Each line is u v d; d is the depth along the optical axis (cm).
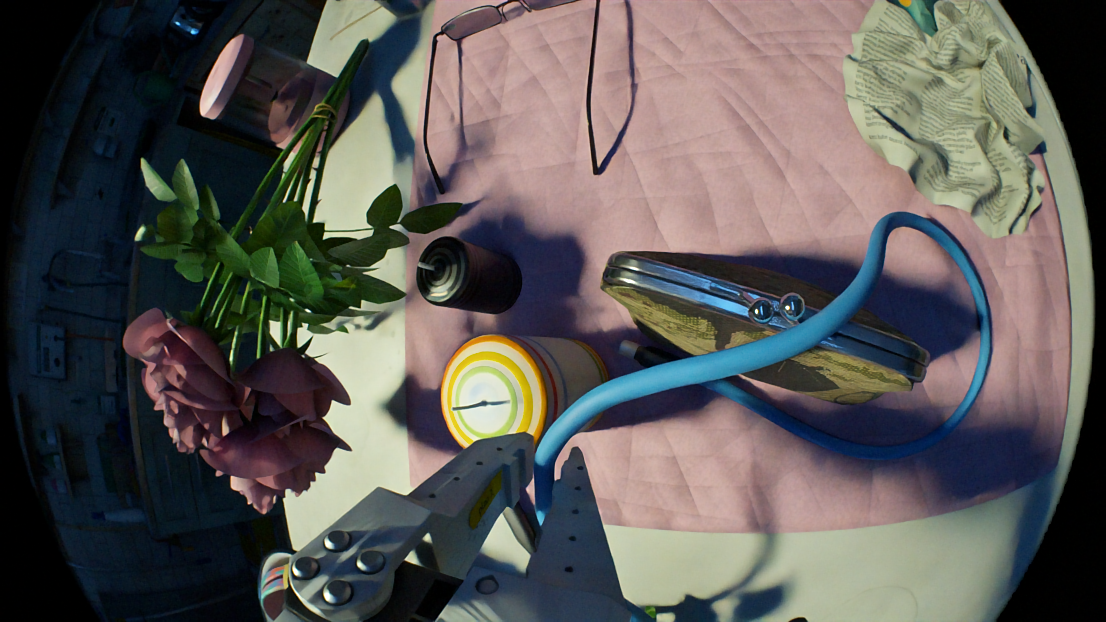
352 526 7.6
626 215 21.1
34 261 68.2
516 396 14.5
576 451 12.8
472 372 15.3
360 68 34.2
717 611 16.7
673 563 18.2
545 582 7.6
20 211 49.6
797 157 17.3
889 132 13.0
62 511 59.0
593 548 8.6
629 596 18.9
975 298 12.2
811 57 16.9
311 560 6.4
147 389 14.2
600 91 22.4
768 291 11.1
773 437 16.9
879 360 8.5
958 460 12.1
